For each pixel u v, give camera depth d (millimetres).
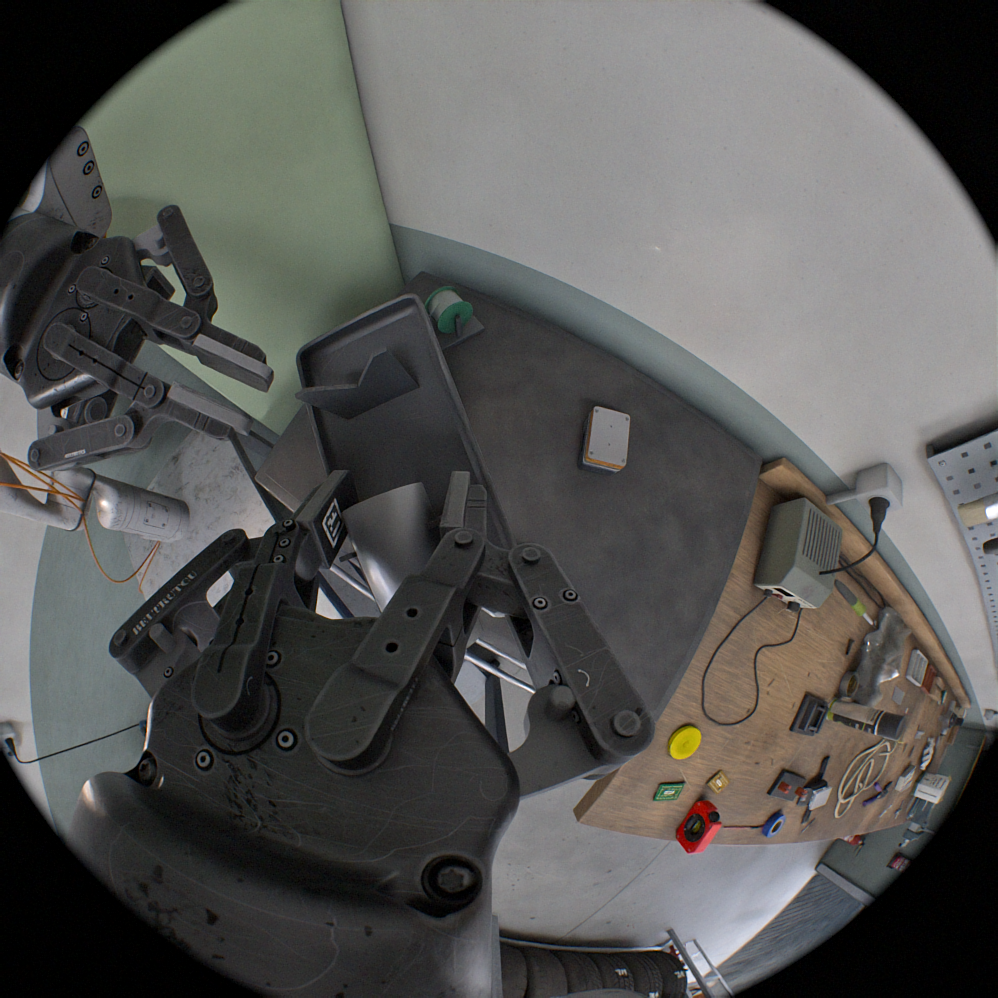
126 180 81
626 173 228
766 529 472
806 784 344
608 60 116
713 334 351
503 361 464
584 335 501
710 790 364
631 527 416
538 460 432
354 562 574
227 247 240
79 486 253
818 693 399
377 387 148
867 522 381
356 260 444
